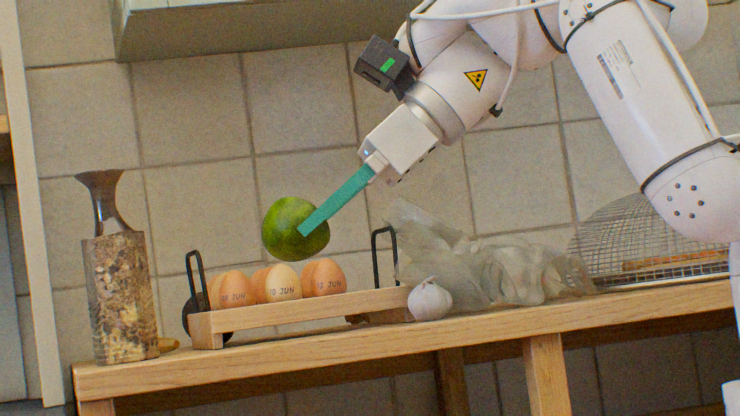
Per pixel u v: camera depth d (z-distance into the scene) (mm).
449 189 1987
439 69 1460
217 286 1631
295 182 1941
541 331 1517
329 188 1950
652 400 2021
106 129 1893
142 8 1602
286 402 1910
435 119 1451
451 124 1454
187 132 1916
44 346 1571
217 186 1917
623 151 1207
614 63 1200
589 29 1217
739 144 1189
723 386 1252
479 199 1994
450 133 1458
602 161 2039
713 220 1156
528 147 2018
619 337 1995
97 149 1888
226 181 1920
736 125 2089
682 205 1165
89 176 1526
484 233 1991
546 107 2028
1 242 1840
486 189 1998
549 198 2017
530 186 2012
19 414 1519
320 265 1611
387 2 1734
